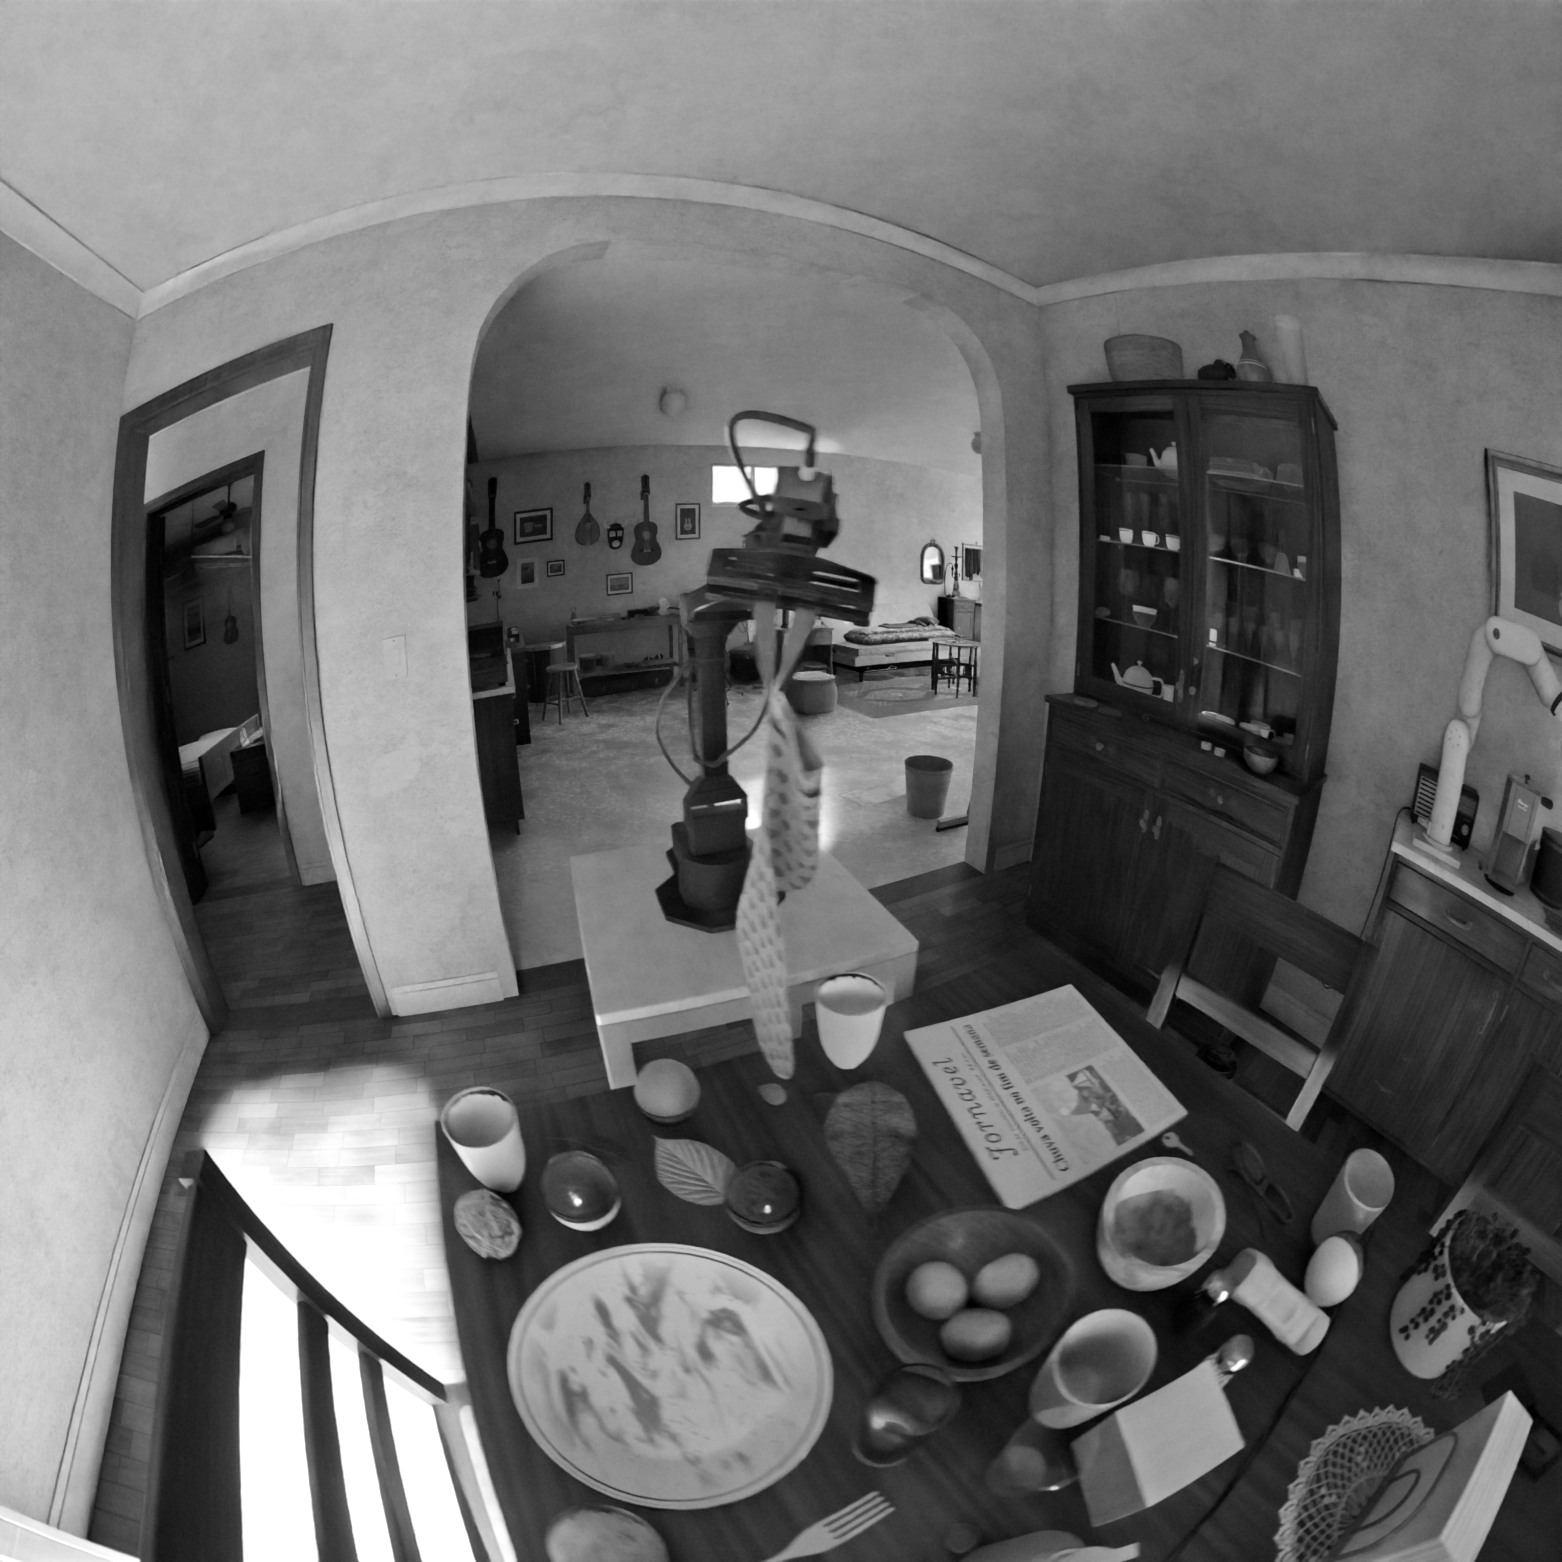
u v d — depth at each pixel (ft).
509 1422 0.855
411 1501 1.250
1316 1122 3.632
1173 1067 2.031
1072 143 2.808
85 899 2.378
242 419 5.422
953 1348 1.074
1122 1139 1.734
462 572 5.110
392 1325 2.521
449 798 5.657
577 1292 1.289
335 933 7.193
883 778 13.197
